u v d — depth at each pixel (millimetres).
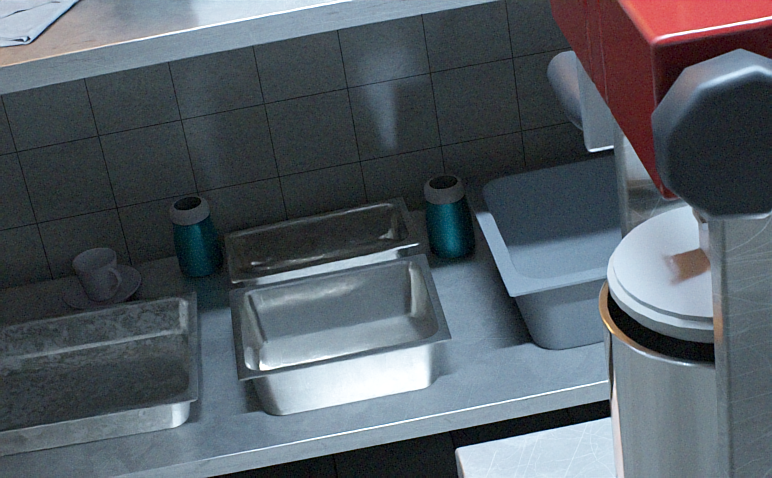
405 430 2520
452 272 2861
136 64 2141
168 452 2528
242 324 2642
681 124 618
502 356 2622
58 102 2915
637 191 888
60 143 2955
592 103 902
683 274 809
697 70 624
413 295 2739
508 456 1276
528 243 2868
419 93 2997
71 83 2901
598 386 2526
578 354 2596
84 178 2995
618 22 695
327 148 3028
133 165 2995
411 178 3081
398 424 2513
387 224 2982
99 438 2575
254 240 2962
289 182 3053
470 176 3094
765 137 623
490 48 2971
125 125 2954
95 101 2924
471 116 3033
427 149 3055
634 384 818
